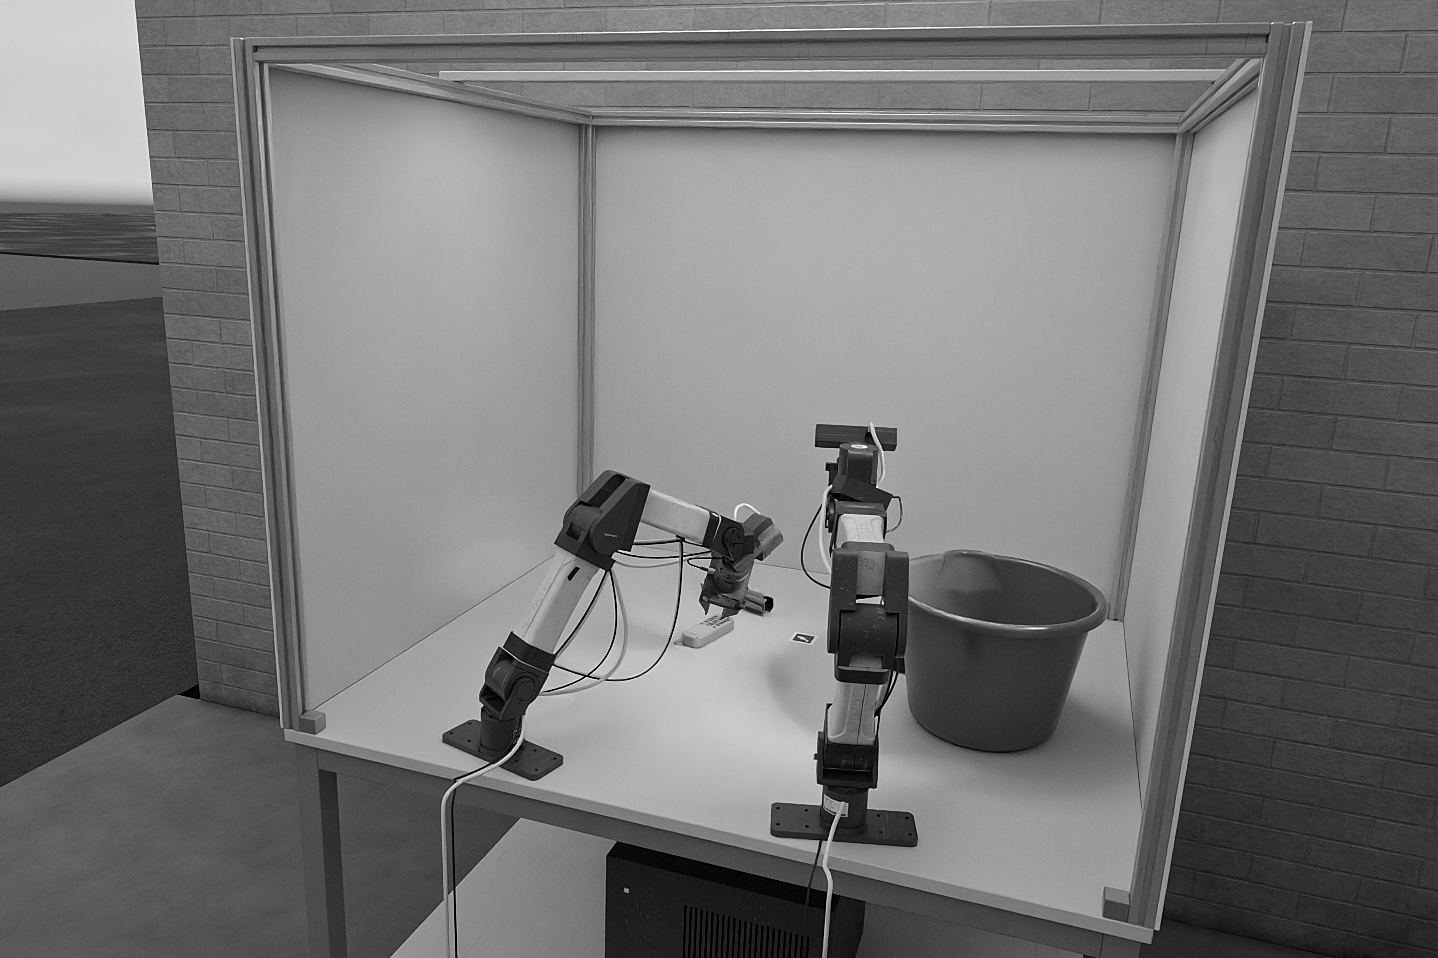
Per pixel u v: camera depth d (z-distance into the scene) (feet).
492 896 7.215
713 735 5.548
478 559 7.139
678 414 8.166
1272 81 3.380
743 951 5.932
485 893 7.243
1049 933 4.345
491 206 6.773
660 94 8.236
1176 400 5.689
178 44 9.581
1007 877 4.455
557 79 5.840
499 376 7.120
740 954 5.946
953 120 6.946
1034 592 5.997
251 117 4.667
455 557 6.856
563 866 7.567
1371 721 7.590
